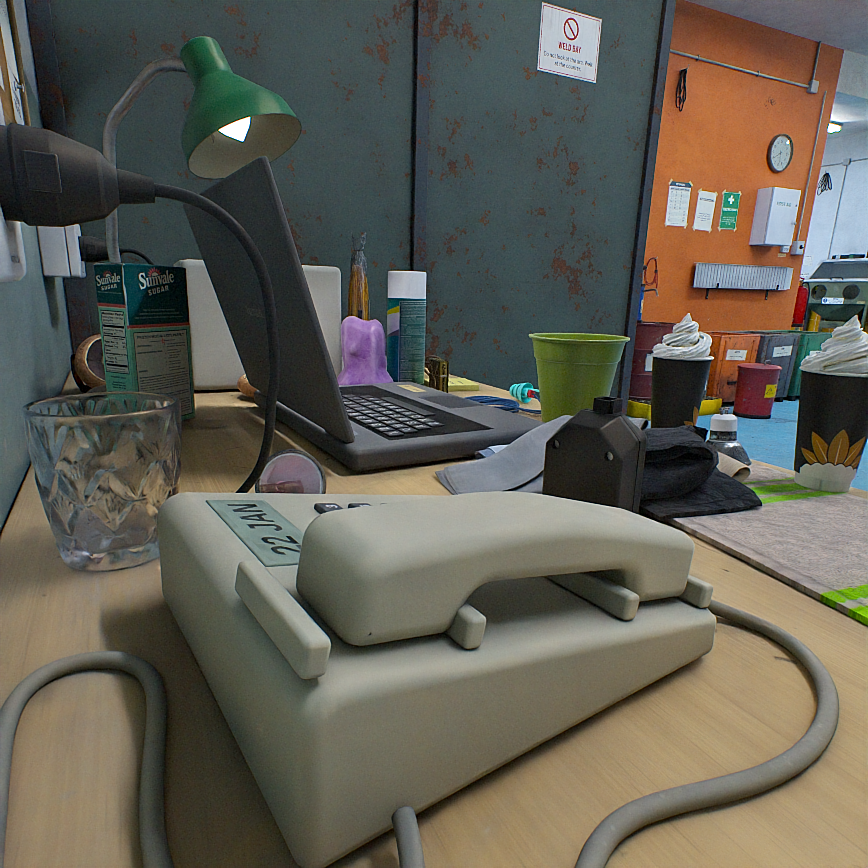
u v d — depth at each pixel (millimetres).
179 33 1232
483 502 226
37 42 1126
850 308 7791
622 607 238
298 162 1385
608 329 1924
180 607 269
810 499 489
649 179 1843
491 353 1741
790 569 363
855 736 235
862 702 254
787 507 470
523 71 1591
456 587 189
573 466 415
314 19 1338
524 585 258
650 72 1775
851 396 482
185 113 1265
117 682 251
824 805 203
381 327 909
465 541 190
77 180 247
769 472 560
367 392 804
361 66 1403
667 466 468
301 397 587
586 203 1776
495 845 183
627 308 1936
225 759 212
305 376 546
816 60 5285
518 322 1760
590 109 1710
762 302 5719
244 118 623
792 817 197
